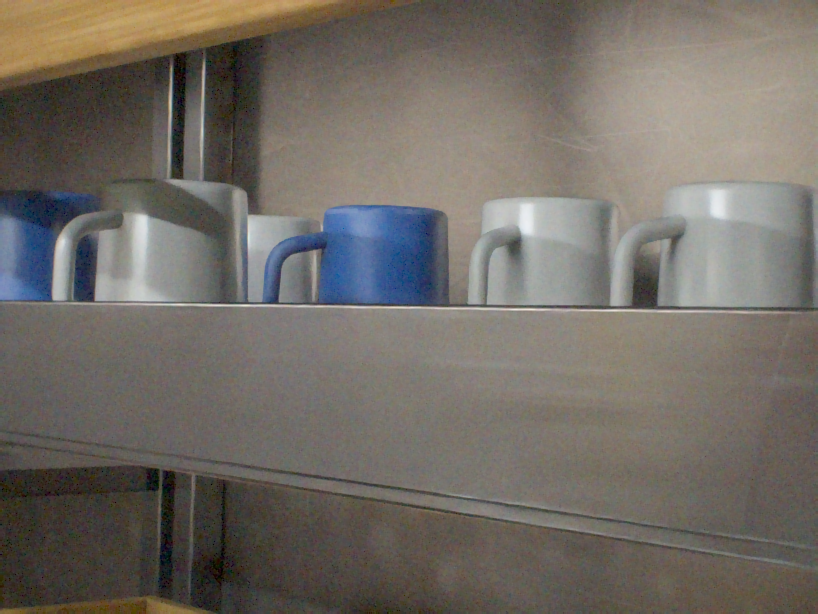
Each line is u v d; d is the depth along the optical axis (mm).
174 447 586
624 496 419
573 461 433
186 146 1354
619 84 1022
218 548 1348
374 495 499
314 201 1268
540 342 444
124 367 614
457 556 1129
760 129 938
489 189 1113
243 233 847
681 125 983
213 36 538
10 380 686
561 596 1052
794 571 912
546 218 863
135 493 1462
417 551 1160
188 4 537
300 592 1264
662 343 411
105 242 834
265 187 1319
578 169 1048
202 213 823
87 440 635
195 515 1334
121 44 571
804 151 915
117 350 619
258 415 546
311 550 1255
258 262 1071
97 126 1531
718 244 752
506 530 1092
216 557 1347
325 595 1239
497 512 457
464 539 1124
